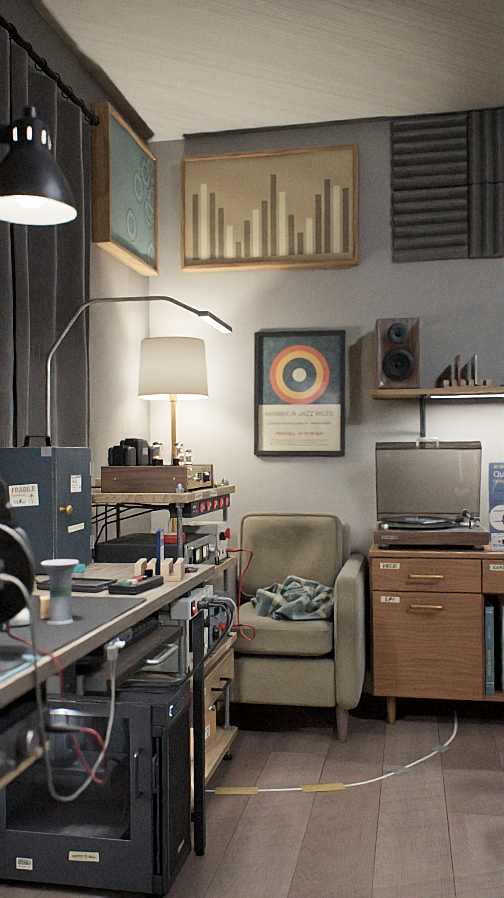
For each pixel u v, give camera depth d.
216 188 3.473
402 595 2.919
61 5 2.504
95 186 2.948
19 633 1.248
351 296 3.420
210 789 2.420
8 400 2.180
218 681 2.427
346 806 2.295
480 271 3.318
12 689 0.998
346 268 3.425
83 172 2.791
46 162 1.149
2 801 1.879
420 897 1.821
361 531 3.406
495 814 2.235
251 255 3.443
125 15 2.564
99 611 1.419
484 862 1.974
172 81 3.019
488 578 2.861
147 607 1.513
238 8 2.530
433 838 2.099
